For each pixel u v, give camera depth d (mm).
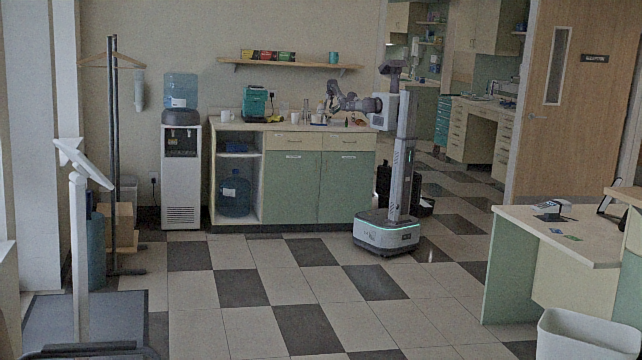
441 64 9953
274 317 3705
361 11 5375
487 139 7999
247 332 3507
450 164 8397
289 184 5063
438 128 8835
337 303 3944
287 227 5226
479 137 7965
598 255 2869
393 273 4490
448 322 3781
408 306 3965
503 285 3735
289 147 4986
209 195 5292
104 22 4922
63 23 4556
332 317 3750
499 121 7116
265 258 4626
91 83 5010
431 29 10323
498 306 3764
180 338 3399
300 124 5091
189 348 3302
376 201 6355
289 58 5205
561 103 5756
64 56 4612
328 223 5304
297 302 3924
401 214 4765
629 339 2732
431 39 9993
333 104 5521
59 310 3626
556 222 3348
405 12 10531
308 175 5082
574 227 3278
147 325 3513
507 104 7472
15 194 3712
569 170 5947
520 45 7774
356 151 5134
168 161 4938
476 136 7952
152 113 5177
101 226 3866
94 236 3838
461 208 6290
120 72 5041
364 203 5261
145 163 5265
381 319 3765
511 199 5923
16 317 2737
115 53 3978
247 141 5410
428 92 9971
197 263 4453
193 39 5108
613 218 3494
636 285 2716
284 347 3369
